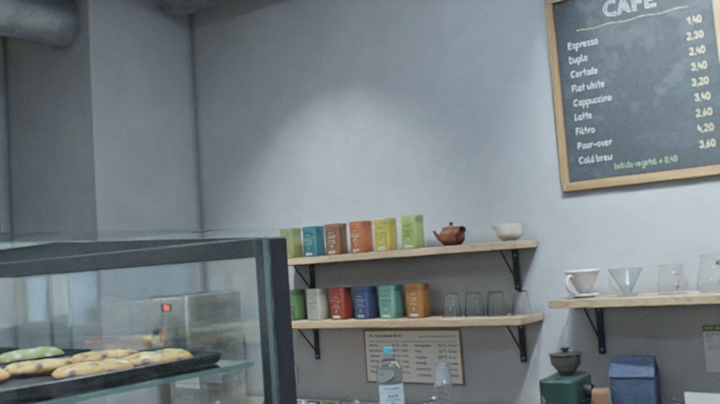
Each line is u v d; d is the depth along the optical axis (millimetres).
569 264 2842
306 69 3568
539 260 2908
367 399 3337
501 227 2850
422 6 3222
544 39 2915
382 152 3320
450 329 3109
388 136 3305
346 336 3407
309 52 3560
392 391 2684
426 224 3190
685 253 2610
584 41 2816
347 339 3404
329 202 3476
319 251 3362
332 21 3488
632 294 2656
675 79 2631
